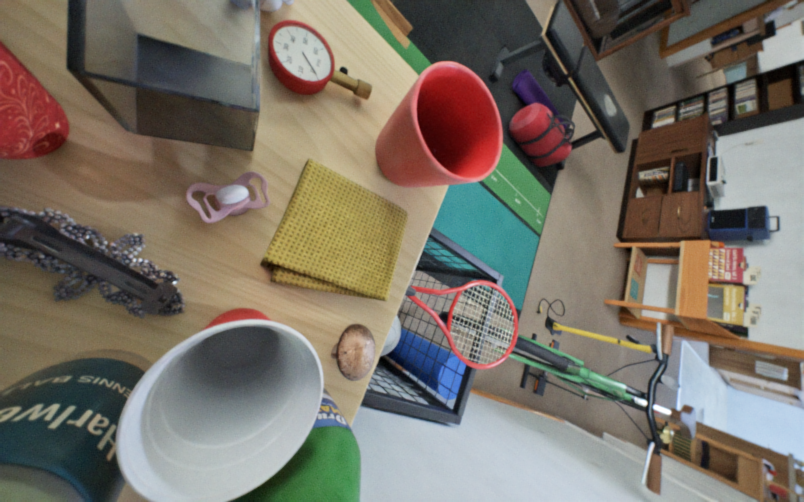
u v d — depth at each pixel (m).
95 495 0.097
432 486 0.413
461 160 0.279
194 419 0.143
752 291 2.214
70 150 0.168
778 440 4.930
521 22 2.052
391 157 0.248
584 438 1.644
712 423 4.779
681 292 2.218
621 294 2.859
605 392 1.419
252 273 0.219
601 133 1.985
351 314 0.263
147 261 0.181
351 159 0.271
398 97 0.306
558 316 2.157
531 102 1.950
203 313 0.200
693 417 1.179
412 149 0.211
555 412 2.069
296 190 0.227
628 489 0.906
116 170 0.179
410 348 1.067
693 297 2.149
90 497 0.095
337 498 0.130
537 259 2.032
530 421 1.395
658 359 0.927
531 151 1.895
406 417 0.659
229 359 0.207
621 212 2.925
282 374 0.176
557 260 2.188
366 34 0.287
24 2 0.161
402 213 0.282
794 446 4.787
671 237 2.455
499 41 1.891
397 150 0.232
